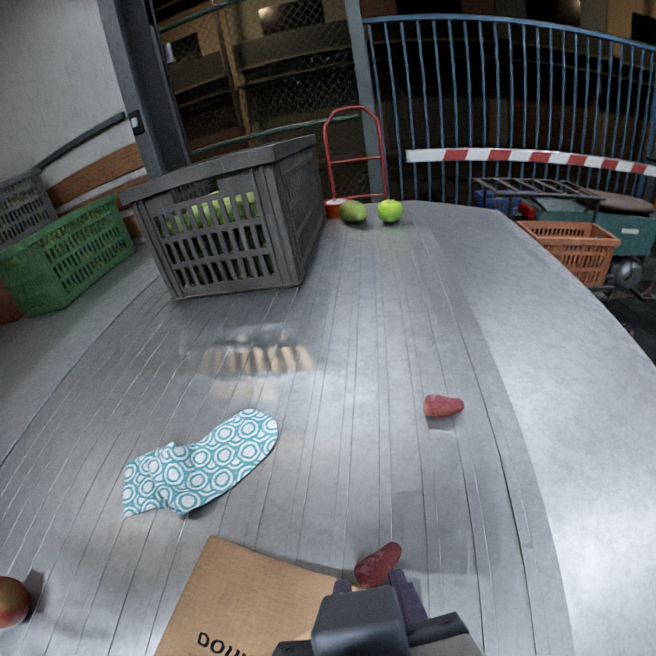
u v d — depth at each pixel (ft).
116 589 0.704
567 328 1.513
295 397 1.338
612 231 3.757
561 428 1.001
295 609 0.657
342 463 1.048
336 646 0.228
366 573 0.681
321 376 1.412
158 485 0.984
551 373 1.238
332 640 0.232
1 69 2.160
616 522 0.675
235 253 1.972
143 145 3.215
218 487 1.013
